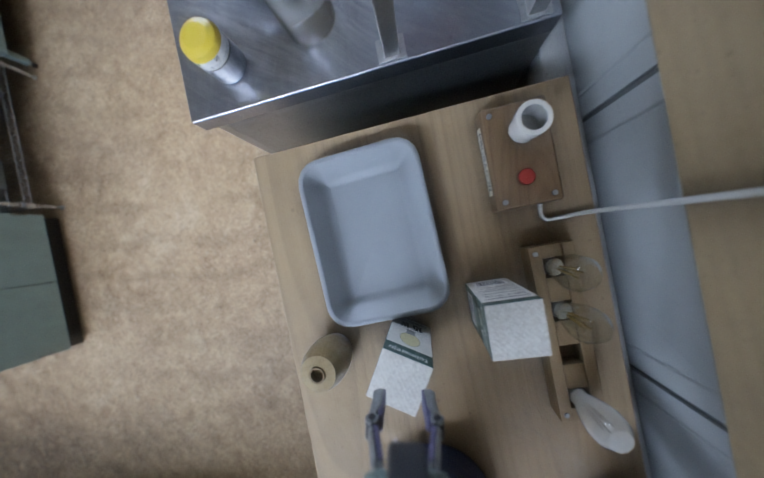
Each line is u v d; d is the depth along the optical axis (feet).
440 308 1.210
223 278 4.561
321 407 1.305
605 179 1.269
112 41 4.694
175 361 4.746
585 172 1.110
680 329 1.028
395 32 1.014
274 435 4.533
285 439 4.508
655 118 0.960
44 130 4.954
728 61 0.564
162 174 4.651
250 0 1.230
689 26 0.622
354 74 1.178
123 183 4.764
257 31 1.231
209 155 4.516
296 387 4.448
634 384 1.352
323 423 1.307
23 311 4.213
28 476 5.293
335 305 1.178
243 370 4.570
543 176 1.041
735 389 0.680
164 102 4.597
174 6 1.283
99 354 4.962
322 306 1.286
